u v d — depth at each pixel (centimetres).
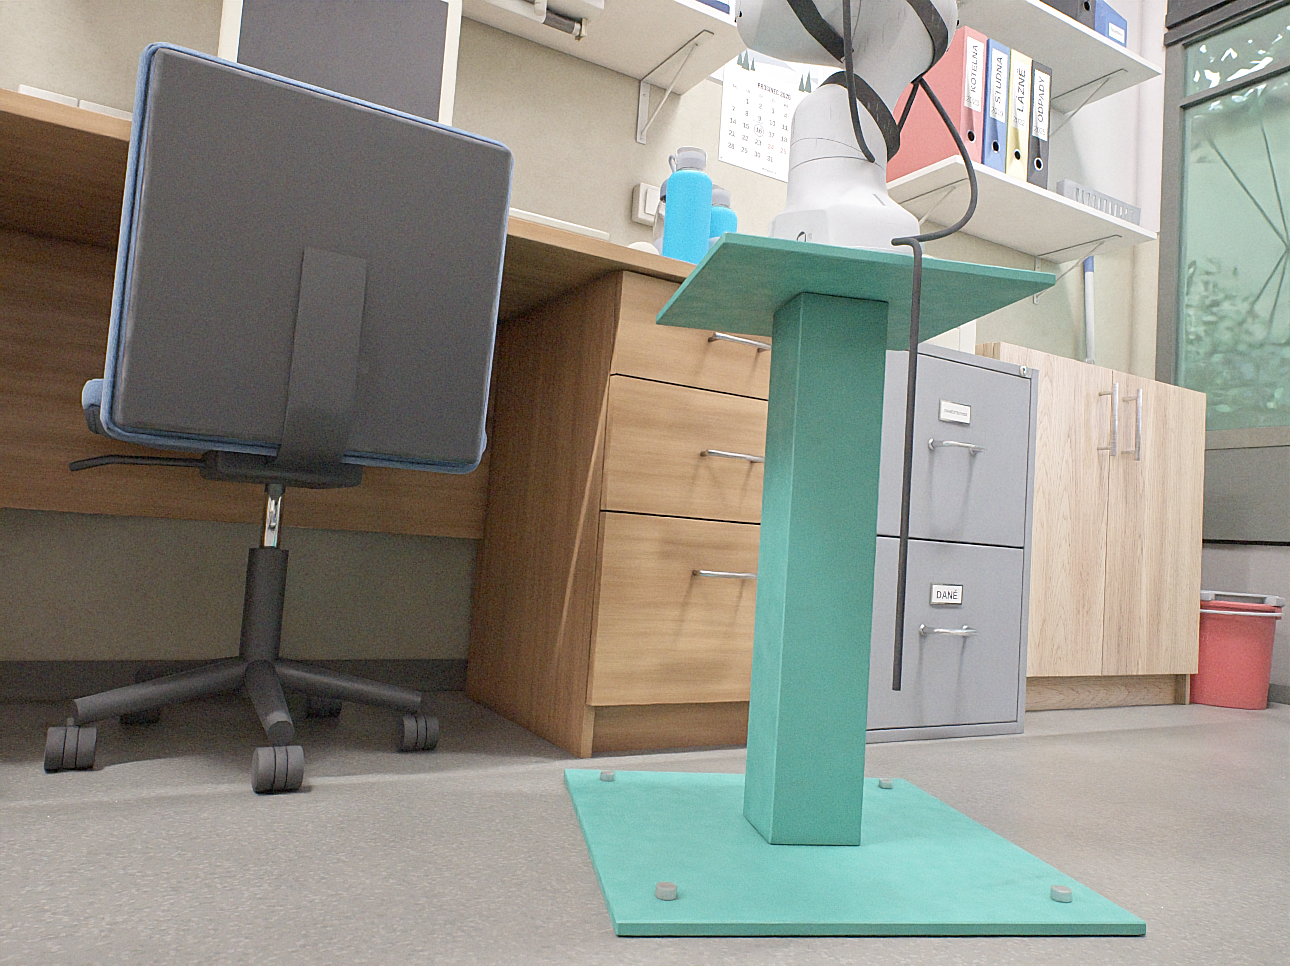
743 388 144.9
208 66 97.4
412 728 127.0
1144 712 214.4
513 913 76.3
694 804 107.3
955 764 144.7
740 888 81.8
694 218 142.7
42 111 97.0
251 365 101.3
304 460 107.4
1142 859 102.8
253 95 99.7
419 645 176.6
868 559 97.9
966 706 168.2
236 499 151.6
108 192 117.7
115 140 100.7
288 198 102.1
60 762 106.5
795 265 89.6
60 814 92.6
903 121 110.0
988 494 172.6
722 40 186.1
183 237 97.2
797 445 97.3
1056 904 83.4
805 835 95.1
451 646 179.7
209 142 97.9
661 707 141.6
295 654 165.2
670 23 181.3
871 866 90.1
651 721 140.7
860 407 98.7
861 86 100.2
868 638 97.4
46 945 65.2
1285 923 86.3
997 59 220.7
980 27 238.5
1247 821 122.4
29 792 98.8
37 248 138.5
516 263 136.2
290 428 102.9
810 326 98.3
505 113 188.1
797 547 96.7
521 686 151.4
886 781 120.9
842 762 96.2
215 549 159.0
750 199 219.3
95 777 105.9
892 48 100.9
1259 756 169.5
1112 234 250.1
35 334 138.1
